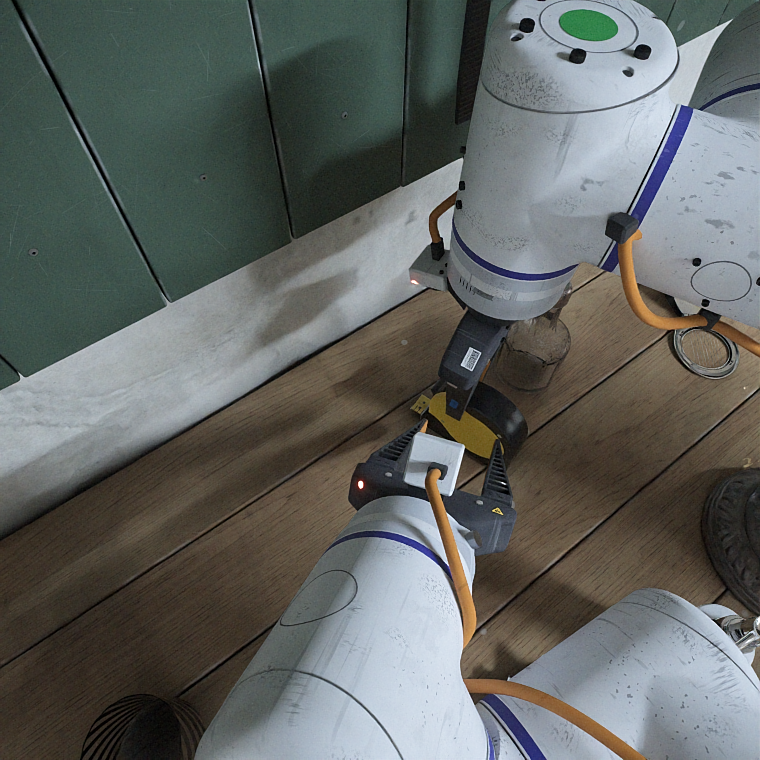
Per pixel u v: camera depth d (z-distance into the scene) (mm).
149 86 355
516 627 587
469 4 405
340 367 751
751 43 364
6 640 579
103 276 434
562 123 284
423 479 397
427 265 486
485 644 578
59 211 377
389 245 700
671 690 310
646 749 297
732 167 290
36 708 549
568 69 270
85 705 550
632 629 342
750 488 624
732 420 711
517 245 359
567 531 639
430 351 764
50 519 645
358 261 683
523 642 579
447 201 448
